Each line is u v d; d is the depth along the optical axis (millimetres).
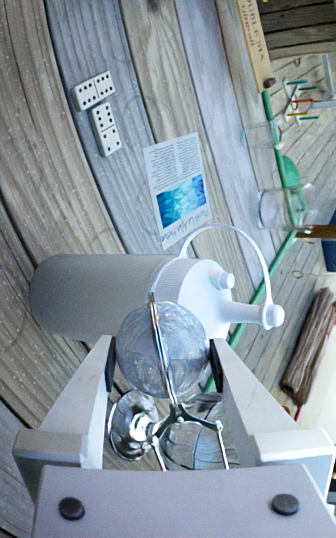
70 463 77
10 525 201
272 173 729
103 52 305
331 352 3884
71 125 290
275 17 1526
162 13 374
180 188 469
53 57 246
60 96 268
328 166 3537
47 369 281
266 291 237
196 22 442
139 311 154
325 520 76
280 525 73
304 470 92
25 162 246
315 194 3237
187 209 488
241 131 604
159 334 143
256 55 505
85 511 61
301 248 2990
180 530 65
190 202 493
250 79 612
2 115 211
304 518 76
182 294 224
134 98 366
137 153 387
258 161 671
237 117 587
